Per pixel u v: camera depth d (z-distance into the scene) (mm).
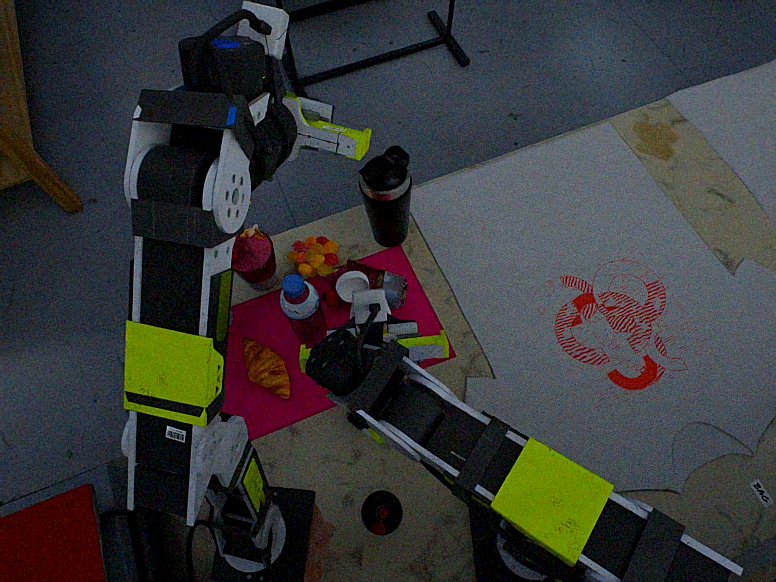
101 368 1783
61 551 743
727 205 1035
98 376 1771
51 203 2089
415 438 452
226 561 755
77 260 1971
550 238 1001
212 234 342
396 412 463
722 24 2500
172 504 407
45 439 1681
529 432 843
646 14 2536
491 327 924
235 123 323
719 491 803
